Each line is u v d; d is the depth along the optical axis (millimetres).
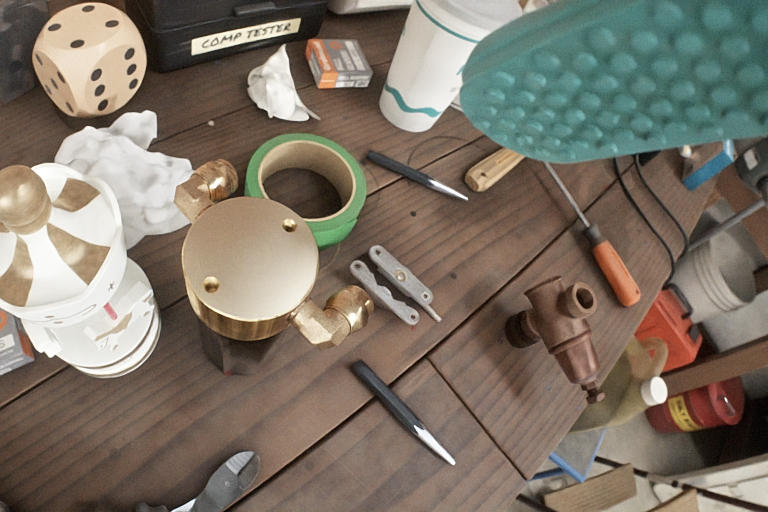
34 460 222
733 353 1115
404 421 314
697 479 1252
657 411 1520
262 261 185
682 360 1262
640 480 1434
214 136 378
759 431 1489
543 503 1037
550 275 434
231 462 263
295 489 274
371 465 298
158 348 286
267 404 295
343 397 315
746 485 1098
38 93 336
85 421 247
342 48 454
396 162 418
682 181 628
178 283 311
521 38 51
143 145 326
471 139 486
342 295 195
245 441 279
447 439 325
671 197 596
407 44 376
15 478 212
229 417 282
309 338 183
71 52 276
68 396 249
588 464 879
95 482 232
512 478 325
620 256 488
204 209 187
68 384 252
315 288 346
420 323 363
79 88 293
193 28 363
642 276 487
